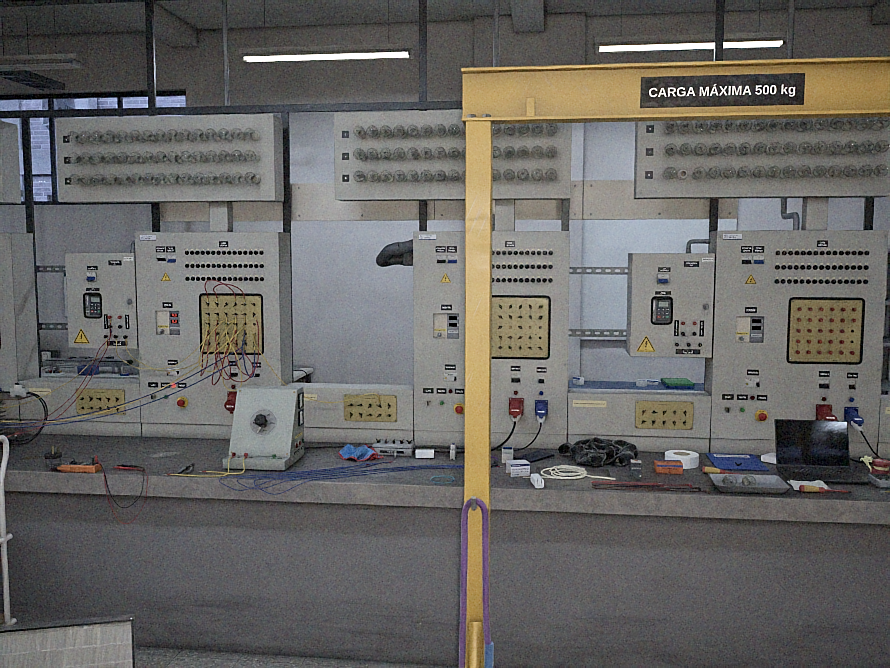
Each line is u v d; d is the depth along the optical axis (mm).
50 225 7741
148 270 4583
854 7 6715
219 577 3945
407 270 7365
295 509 3866
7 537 3843
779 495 3551
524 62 6958
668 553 3670
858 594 3585
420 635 3847
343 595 3876
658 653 3717
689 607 3681
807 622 3623
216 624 3969
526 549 3748
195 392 4615
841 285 4141
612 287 7114
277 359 4537
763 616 3644
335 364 7526
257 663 3863
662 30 6913
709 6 6696
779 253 4142
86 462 3962
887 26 6697
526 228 7083
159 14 6684
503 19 6947
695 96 1935
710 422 4284
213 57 7403
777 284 4178
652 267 4246
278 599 3918
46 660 3574
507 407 4406
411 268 7359
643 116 1926
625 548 3691
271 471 3938
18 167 4726
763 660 3662
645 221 7029
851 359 4171
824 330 4174
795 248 4152
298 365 7570
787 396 4223
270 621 3933
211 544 3934
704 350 4253
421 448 4409
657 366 7173
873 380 4164
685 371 7147
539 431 4210
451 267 4374
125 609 4021
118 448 4403
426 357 4435
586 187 4497
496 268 4345
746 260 4192
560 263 4302
